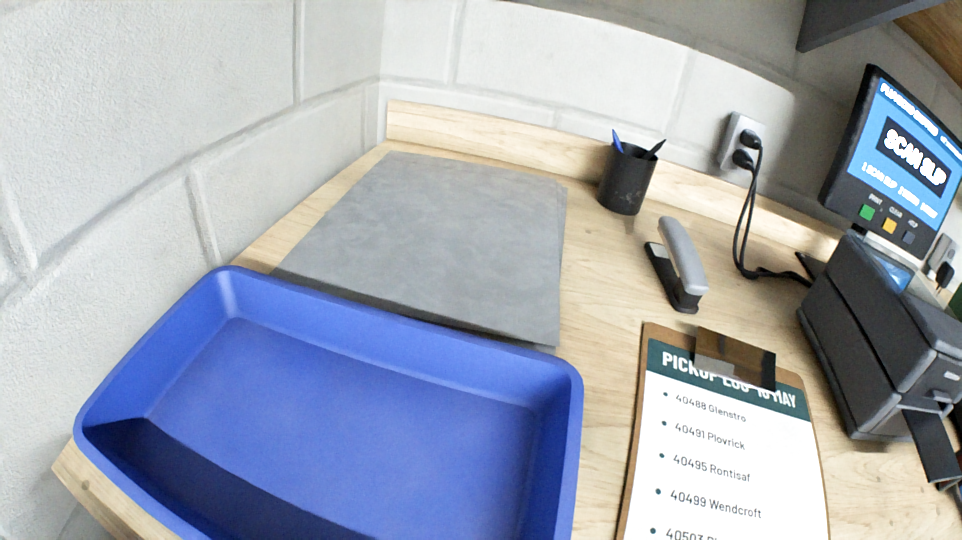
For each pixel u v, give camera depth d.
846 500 0.228
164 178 0.297
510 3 0.570
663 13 0.516
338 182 0.574
